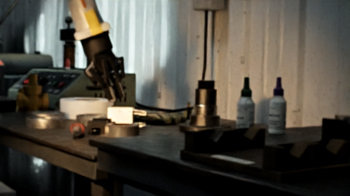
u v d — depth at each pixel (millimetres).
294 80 1709
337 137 911
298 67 1700
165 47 2261
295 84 1706
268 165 713
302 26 1695
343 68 1588
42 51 3197
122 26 2518
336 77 1609
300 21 1694
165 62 2263
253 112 1112
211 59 2045
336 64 1608
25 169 3418
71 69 2262
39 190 3233
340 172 753
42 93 1838
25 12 3372
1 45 2608
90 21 1493
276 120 1181
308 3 1687
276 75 1793
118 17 2552
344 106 1587
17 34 3508
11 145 1503
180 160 840
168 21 2249
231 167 767
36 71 2267
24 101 1795
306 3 1693
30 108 1806
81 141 1300
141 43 2404
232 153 835
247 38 1884
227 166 773
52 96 1945
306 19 1694
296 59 1702
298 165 723
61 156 1259
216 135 863
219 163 786
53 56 3088
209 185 790
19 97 1789
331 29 1621
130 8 2438
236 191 747
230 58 1962
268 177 712
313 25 1673
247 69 1889
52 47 3107
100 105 1777
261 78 1845
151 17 2337
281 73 1776
